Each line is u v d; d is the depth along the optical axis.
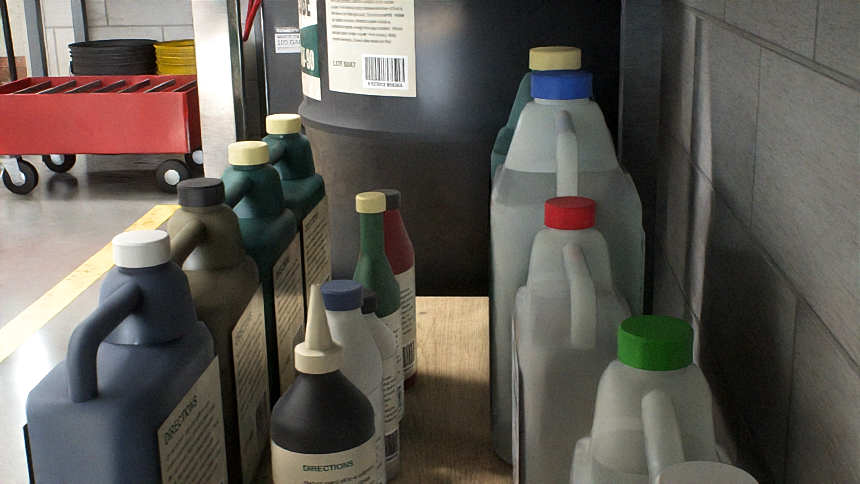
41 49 3.673
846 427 0.858
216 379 0.958
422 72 1.672
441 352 1.452
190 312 0.934
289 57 3.552
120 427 0.800
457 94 1.672
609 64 1.755
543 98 1.192
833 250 0.891
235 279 1.074
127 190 3.326
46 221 2.984
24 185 3.290
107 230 2.880
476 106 1.675
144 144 3.196
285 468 0.841
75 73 3.827
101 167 3.663
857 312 0.830
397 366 1.197
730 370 1.305
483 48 1.653
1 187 3.402
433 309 1.617
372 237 1.170
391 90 1.696
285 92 3.583
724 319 1.341
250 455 1.091
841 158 0.868
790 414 1.028
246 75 4.131
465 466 1.144
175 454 0.856
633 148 1.551
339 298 0.946
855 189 0.834
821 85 0.923
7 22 3.453
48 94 3.175
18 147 3.223
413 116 1.695
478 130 1.677
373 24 1.683
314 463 0.830
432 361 1.423
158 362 0.864
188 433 0.886
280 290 1.244
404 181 1.728
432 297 1.669
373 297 1.077
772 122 1.095
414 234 1.746
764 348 1.132
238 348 1.041
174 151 3.196
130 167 3.654
